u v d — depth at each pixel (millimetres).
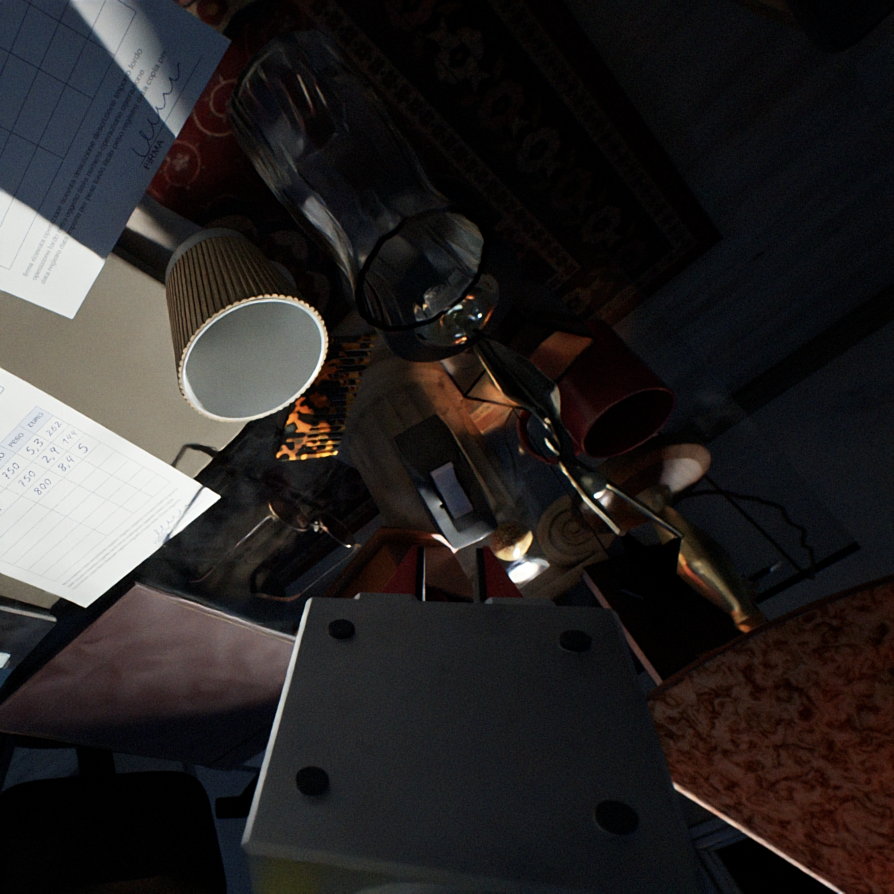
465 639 174
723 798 710
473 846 126
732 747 676
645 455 853
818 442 1907
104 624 913
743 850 1802
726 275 1742
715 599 814
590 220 1548
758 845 1784
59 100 477
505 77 1294
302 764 148
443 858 125
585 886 117
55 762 2954
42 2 437
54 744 1628
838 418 1889
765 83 1404
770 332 1917
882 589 621
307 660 176
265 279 500
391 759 146
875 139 1544
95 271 568
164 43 465
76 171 512
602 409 656
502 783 137
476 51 1252
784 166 1550
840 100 1461
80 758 1754
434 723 152
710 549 823
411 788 139
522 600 198
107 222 542
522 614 178
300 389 549
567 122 1378
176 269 555
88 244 552
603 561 1049
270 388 567
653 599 407
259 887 137
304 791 141
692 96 1395
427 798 136
